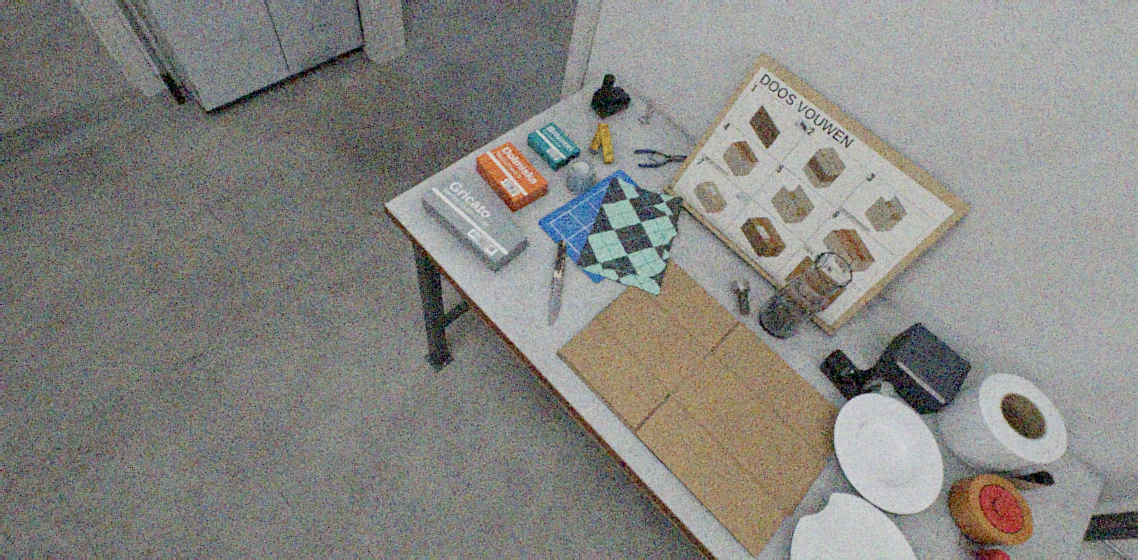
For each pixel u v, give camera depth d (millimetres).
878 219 1010
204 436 1561
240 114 2130
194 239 1847
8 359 1582
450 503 1579
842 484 961
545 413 1751
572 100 1317
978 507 924
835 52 981
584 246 1108
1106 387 971
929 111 924
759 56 1052
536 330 1013
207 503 1483
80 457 1490
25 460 1470
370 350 1759
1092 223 849
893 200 989
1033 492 1012
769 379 1031
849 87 998
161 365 1636
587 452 1712
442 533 1538
